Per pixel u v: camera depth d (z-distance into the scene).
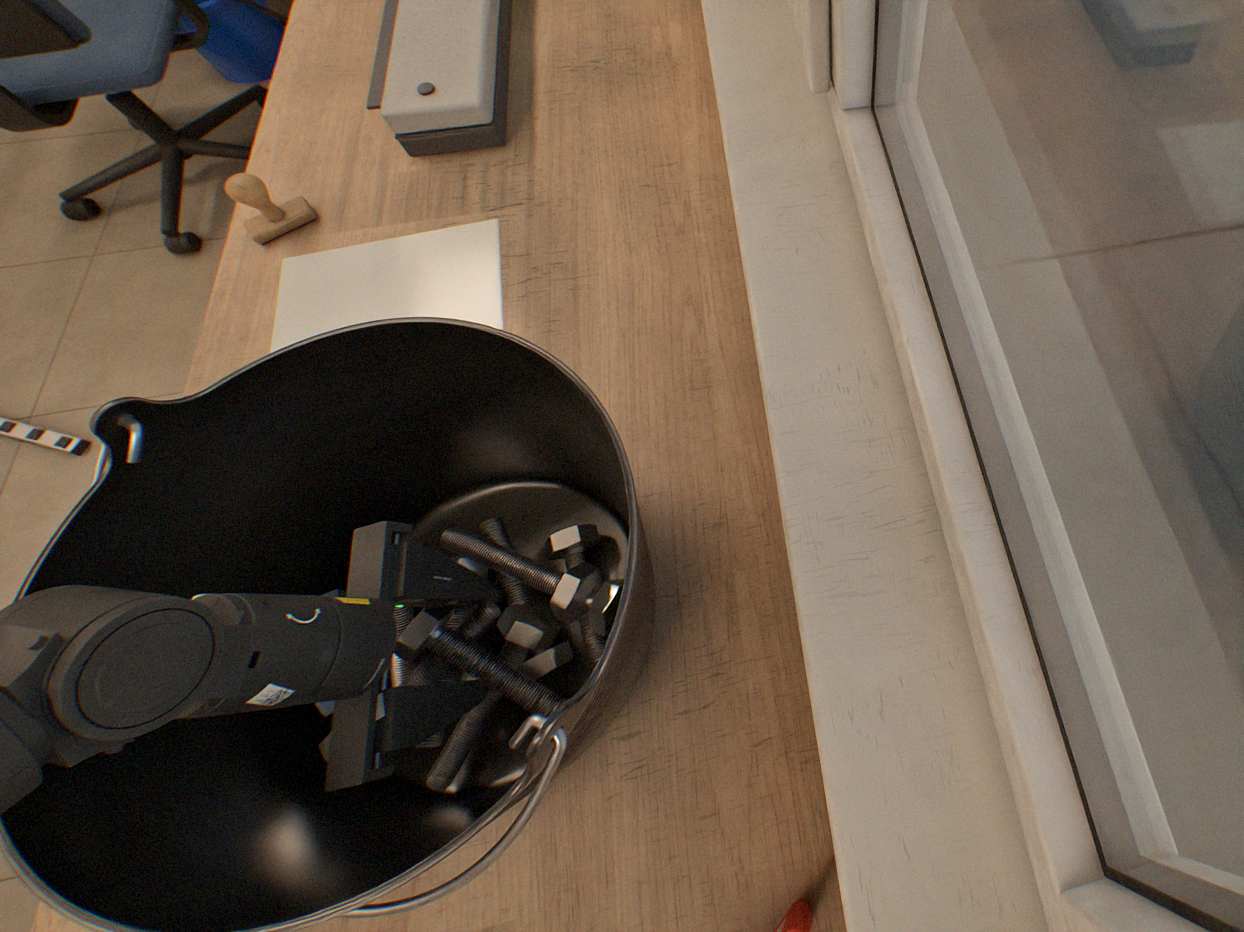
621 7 1.001
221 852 0.390
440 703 0.465
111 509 0.428
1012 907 0.417
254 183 0.726
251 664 0.356
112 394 1.609
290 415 0.498
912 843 0.430
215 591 0.486
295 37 0.936
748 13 0.809
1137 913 0.316
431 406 0.552
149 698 0.311
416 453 0.583
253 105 2.067
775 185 0.684
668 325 0.748
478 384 0.536
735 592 0.619
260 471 0.500
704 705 0.575
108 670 0.298
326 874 0.386
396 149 0.849
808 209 0.671
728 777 0.551
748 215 0.664
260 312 0.731
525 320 0.742
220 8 1.922
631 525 0.423
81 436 1.557
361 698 0.422
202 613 0.331
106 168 1.925
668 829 0.533
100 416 0.409
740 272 0.787
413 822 0.475
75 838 0.354
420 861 0.365
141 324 1.699
